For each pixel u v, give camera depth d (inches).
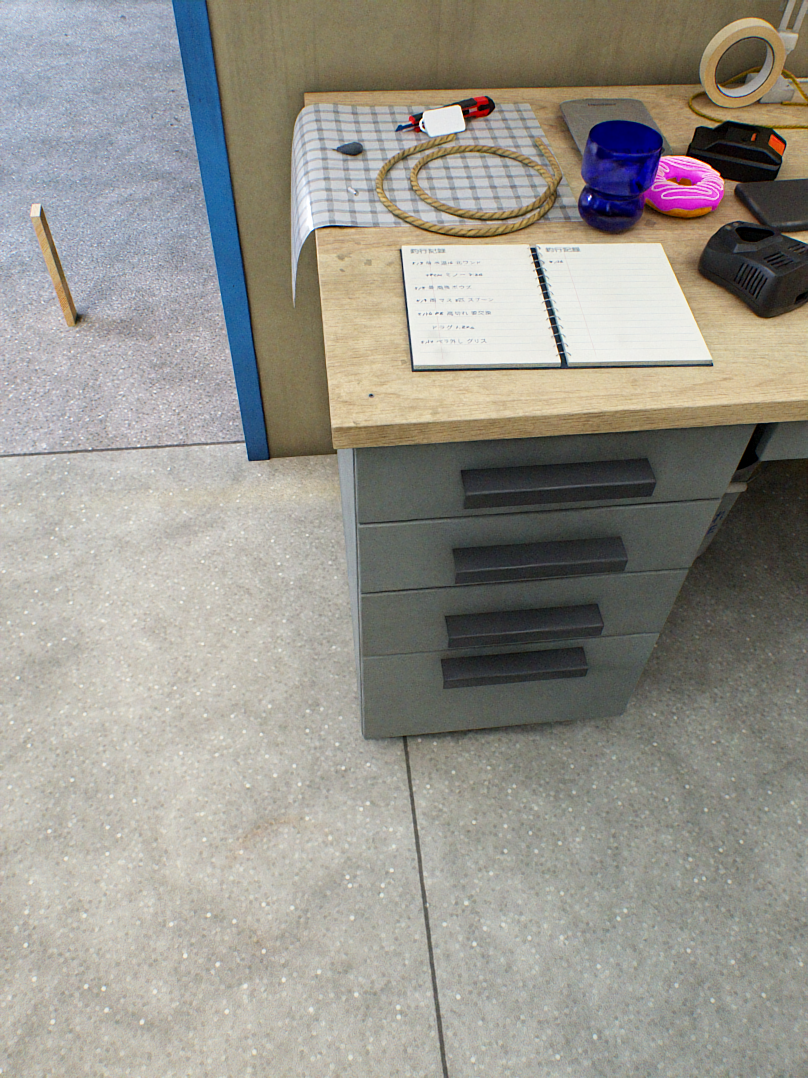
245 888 48.83
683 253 39.06
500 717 52.30
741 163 42.66
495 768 53.88
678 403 32.51
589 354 33.76
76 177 98.07
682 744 55.30
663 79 50.42
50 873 49.04
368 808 52.00
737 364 34.10
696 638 60.53
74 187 96.67
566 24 47.46
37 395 74.57
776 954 47.42
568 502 37.24
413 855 50.29
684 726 56.13
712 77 47.31
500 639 42.76
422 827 51.36
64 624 59.73
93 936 46.98
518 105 48.05
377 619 42.51
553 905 48.73
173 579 62.46
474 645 42.92
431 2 45.83
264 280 57.66
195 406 74.27
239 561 63.68
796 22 46.76
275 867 49.62
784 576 64.28
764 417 33.40
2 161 99.87
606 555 38.81
